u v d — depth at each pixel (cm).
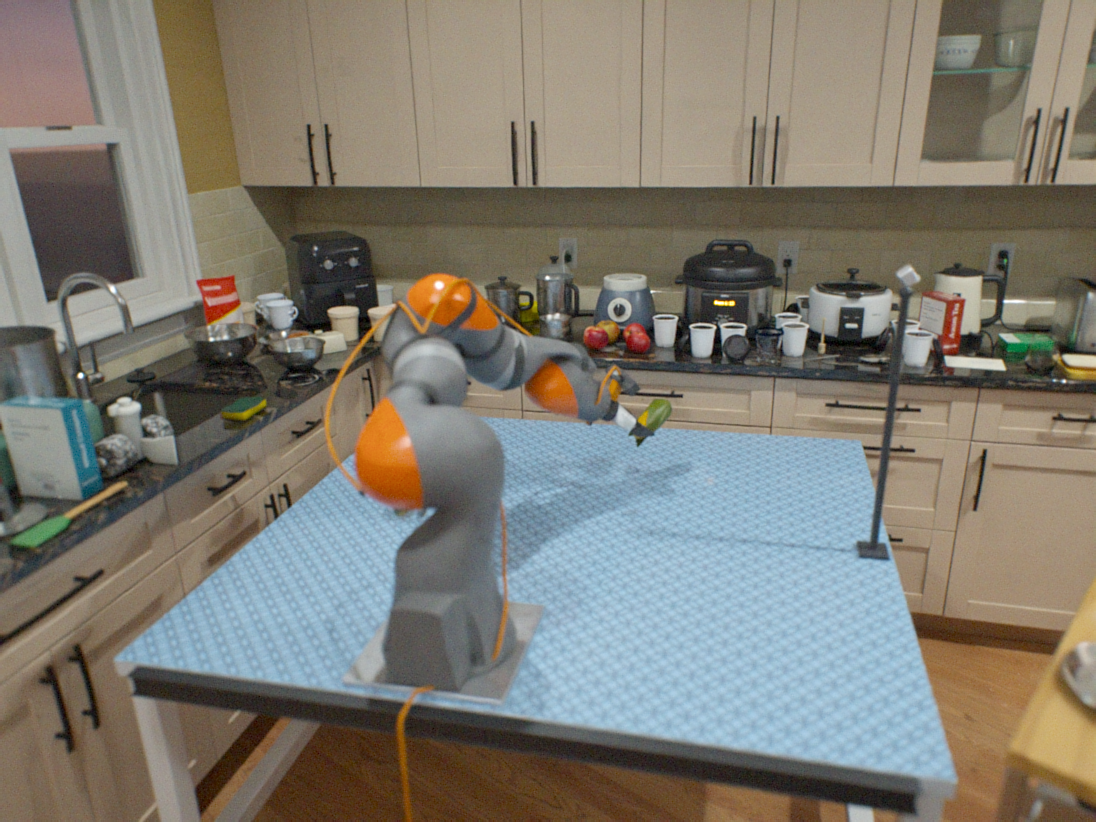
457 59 272.2
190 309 281.8
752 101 254.2
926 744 127.5
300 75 286.3
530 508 203.5
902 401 247.3
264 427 219.9
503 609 149.1
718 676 143.0
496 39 267.1
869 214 287.0
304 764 228.7
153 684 147.3
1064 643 128.9
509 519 198.4
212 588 173.1
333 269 298.5
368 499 210.3
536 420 259.8
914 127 246.0
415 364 149.3
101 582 173.5
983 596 261.9
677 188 299.6
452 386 150.1
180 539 194.8
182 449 199.4
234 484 207.5
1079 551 249.9
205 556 204.0
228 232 300.2
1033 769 107.4
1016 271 282.0
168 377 253.2
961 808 210.4
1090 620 134.3
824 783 122.8
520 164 278.1
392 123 284.9
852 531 189.4
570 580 172.5
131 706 184.7
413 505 134.9
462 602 140.3
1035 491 246.9
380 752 232.0
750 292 268.4
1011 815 111.4
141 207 266.4
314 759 230.3
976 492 247.1
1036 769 107.1
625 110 264.0
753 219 296.8
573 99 267.5
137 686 148.5
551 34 262.5
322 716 141.3
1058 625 258.5
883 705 135.6
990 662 263.1
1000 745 230.1
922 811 125.0
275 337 292.3
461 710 136.9
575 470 223.9
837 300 264.4
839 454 230.0
